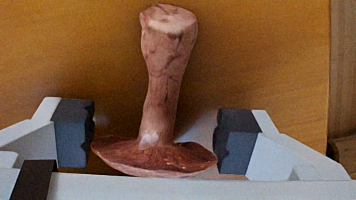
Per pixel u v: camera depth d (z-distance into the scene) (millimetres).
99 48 107
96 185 58
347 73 993
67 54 107
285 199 59
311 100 125
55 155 95
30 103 113
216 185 62
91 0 99
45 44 104
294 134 132
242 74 117
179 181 62
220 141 110
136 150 97
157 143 101
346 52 958
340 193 62
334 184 65
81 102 102
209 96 120
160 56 92
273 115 127
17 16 99
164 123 102
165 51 91
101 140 109
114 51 108
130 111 119
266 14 108
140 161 93
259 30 110
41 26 101
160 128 102
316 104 127
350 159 997
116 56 109
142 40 94
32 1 97
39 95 112
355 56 968
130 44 107
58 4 99
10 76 108
